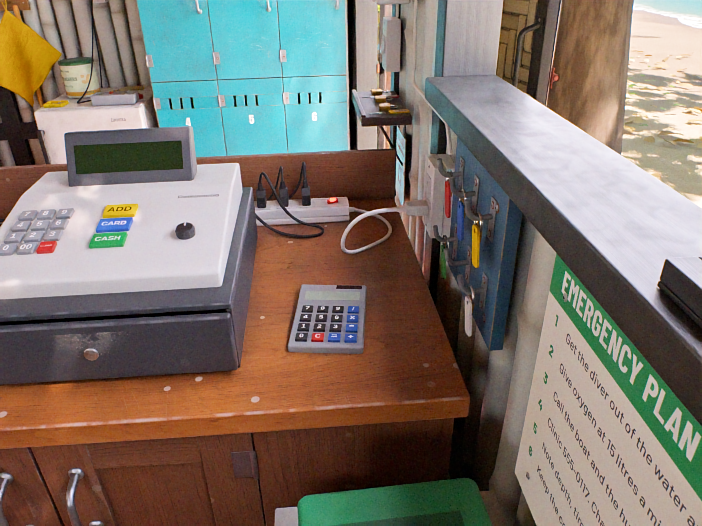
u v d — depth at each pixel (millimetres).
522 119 686
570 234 430
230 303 698
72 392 711
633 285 351
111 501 783
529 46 1052
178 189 871
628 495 383
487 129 651
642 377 359
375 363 751
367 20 2323
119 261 735
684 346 301
